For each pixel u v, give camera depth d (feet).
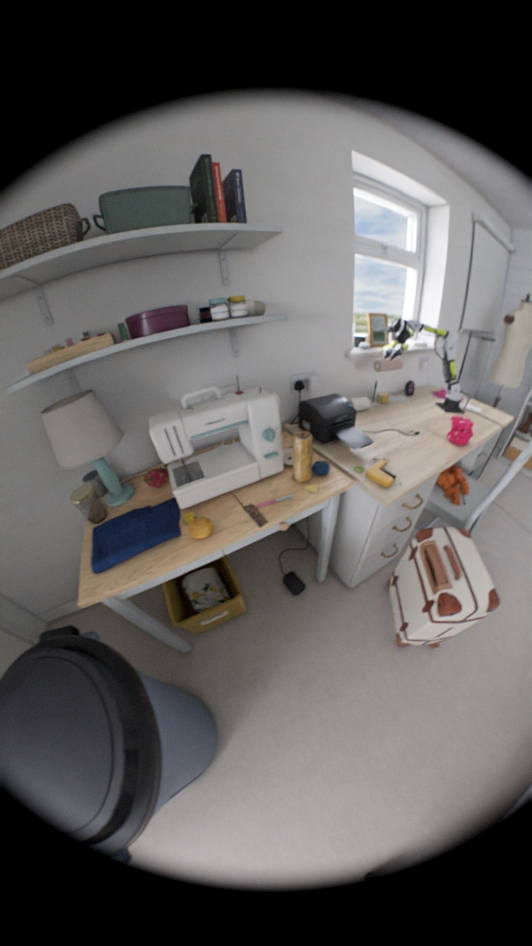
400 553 4.441
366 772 1.883
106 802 0.617
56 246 1.013
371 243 3.081
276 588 4.165
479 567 2.233
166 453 2.044
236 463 2.500
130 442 2.851
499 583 3.545
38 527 2.702
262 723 2.522
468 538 2.560
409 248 3.527
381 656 3.062
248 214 1.858
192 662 3.216
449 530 2.686
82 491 2.179
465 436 2.893
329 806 1.606
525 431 5.463
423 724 2.207
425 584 2.485
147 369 2.465
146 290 1.960
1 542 2.449
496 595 1.943
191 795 1.745
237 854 1.122
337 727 2.397
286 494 2.488
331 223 2.239
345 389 4.132
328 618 3.649
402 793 1.568
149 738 1.039
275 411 2.255
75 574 3.455
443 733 2.040
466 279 3.817
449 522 3.351
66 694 1.104
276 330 2.925
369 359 3.977
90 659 1.354
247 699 2.785
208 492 2.428
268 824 1.471
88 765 0.773
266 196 1.773
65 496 2.728
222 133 1.083
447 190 2.229
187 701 2.248
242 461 2.519
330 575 4.267
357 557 3.329
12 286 1.100
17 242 0.807
